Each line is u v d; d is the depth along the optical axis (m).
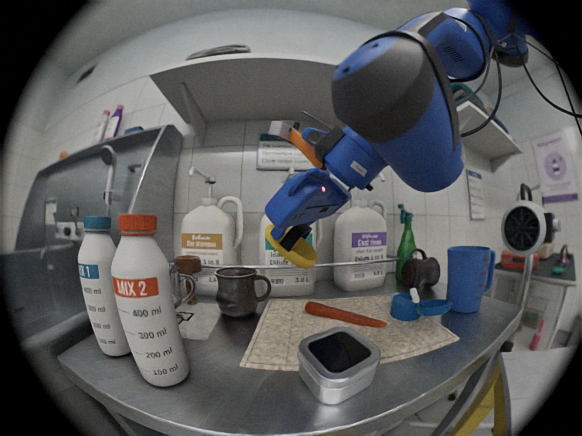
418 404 0.108
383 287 0.502
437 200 0.726
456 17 0.074
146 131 0.459
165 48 0.541
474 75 0.130
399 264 0.546
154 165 0.415
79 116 0.440
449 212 0.739
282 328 0.297
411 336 0.229
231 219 0.503
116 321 0.141
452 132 0.111
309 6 0.628
